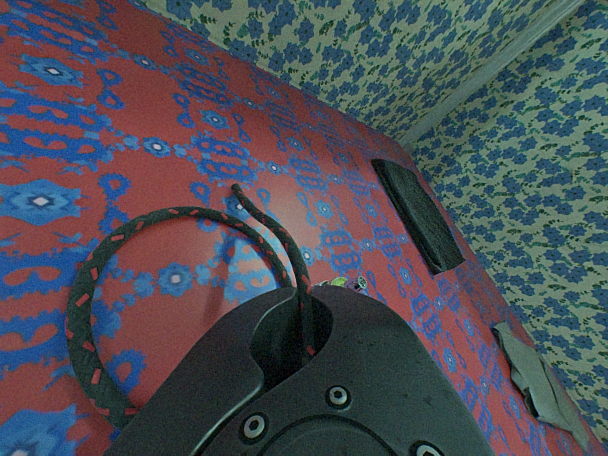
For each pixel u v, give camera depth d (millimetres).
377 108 569
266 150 267
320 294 99
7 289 97
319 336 94
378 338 58
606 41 443
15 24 159
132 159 161
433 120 663
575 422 416
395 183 464
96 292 114
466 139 625
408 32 414
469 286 462
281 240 139
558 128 495
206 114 234
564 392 490
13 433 82
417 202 501
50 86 152
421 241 397
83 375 93
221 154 218
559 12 470
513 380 350
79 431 90
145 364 112
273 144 283
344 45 393
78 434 90
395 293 281
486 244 600
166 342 121
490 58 553
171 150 185
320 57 397
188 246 154
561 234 498
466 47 495
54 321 101
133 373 108
